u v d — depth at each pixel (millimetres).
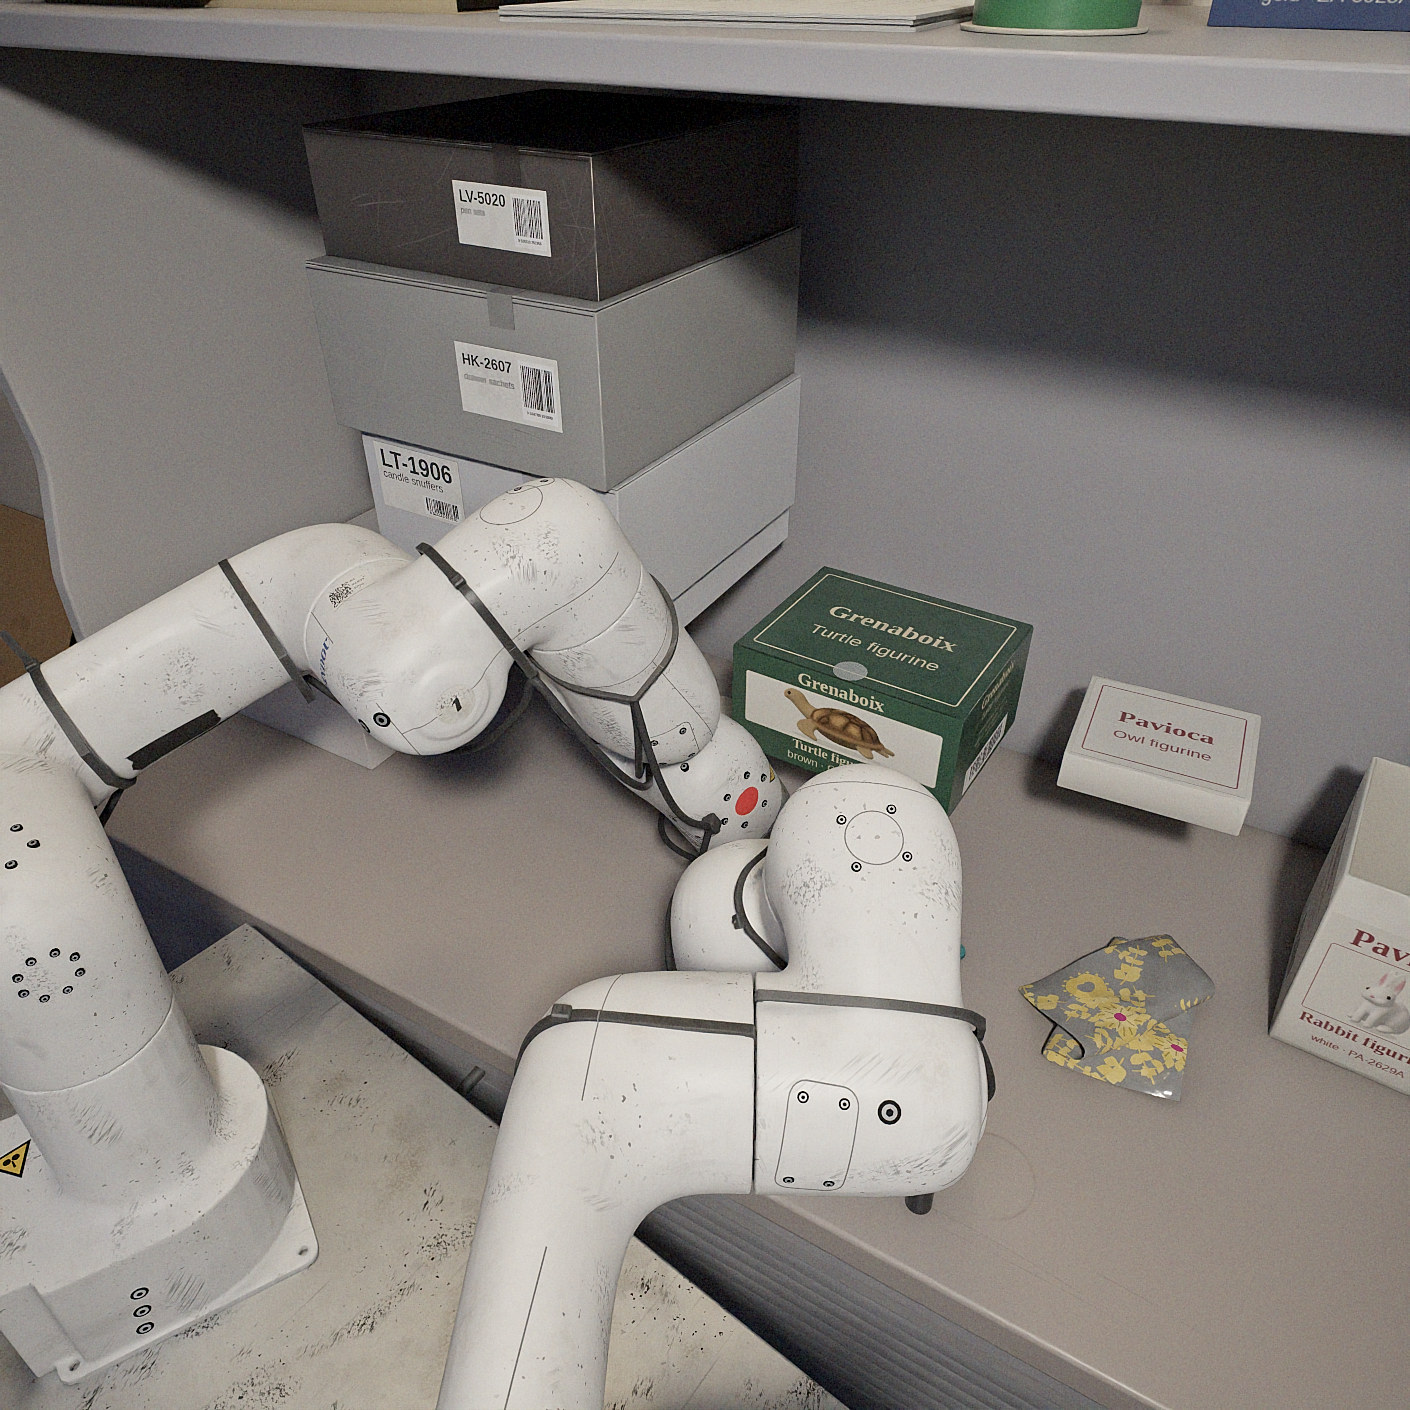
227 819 938
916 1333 690
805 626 821
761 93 439
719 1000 392
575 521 520
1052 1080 722
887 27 463
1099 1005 747
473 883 874
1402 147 653
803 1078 373
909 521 953
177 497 988
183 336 947
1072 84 381
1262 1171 668
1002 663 779
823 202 851
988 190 784
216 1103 566
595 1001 394
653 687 590
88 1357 538
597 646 554
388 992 790
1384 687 816
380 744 994
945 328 851
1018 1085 719
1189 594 857
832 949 394
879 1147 371
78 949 447
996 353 840
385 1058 696
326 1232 602
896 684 756
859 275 865
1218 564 833
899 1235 635
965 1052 382
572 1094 359
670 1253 818
